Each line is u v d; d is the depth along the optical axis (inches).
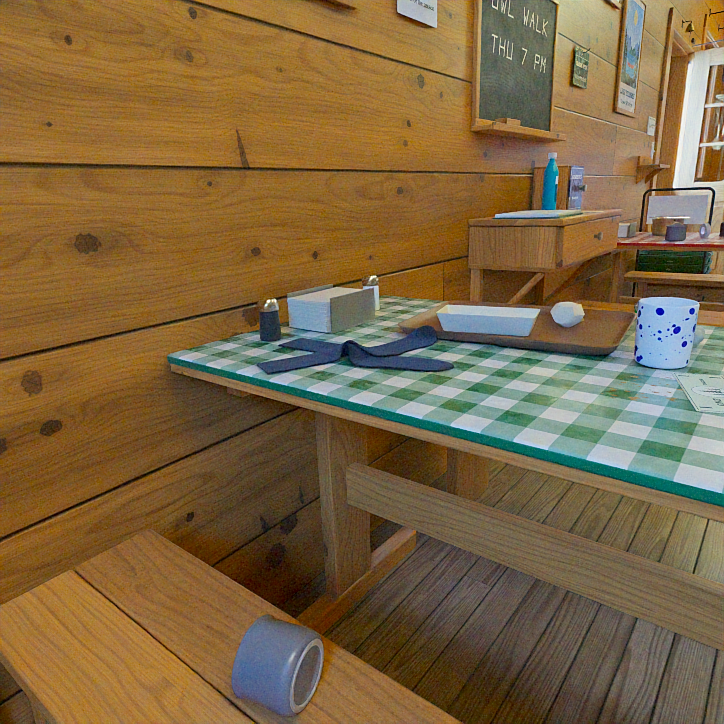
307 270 51.59
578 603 54.69
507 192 83.57
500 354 37.06
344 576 53.55
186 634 29.21
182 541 44.87
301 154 48.71
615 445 23.38
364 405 29.38
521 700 44.53
